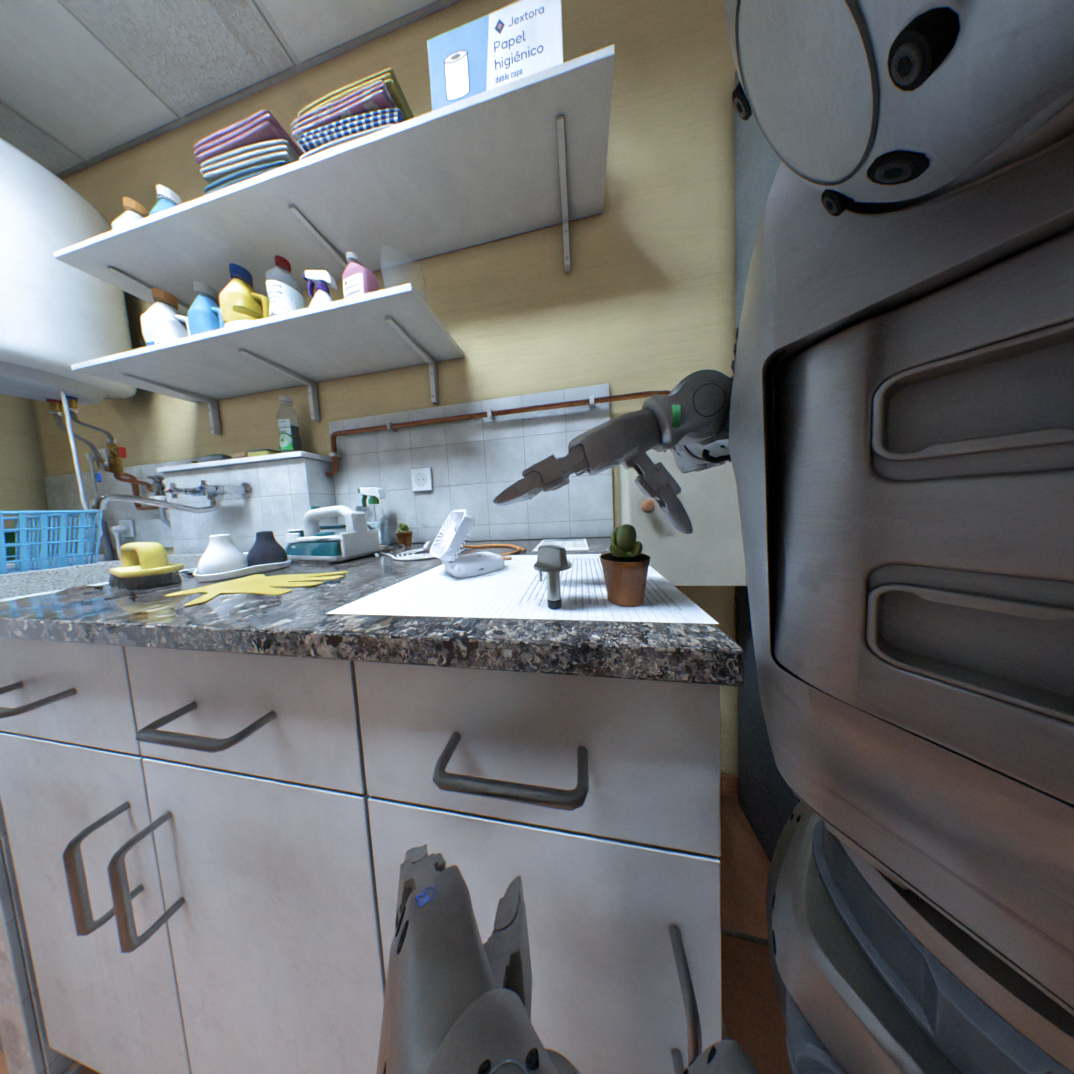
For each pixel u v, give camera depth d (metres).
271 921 0.281
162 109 0.881
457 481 0.818
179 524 0.924
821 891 0.124
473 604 0.259
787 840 0.222
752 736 0.646
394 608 0.259
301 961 0.277
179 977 0.319
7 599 0.387
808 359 0.076
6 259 0.722
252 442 0.965
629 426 0.192
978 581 0.055
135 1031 0.345
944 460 0.058
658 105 0.656
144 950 0.328
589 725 0.200
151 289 0.833
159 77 0.818
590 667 0.177
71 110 0.872
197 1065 0.325
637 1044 0.212
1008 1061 0.077
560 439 0.751
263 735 0.264
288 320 0.610
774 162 0.501
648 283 0.689
